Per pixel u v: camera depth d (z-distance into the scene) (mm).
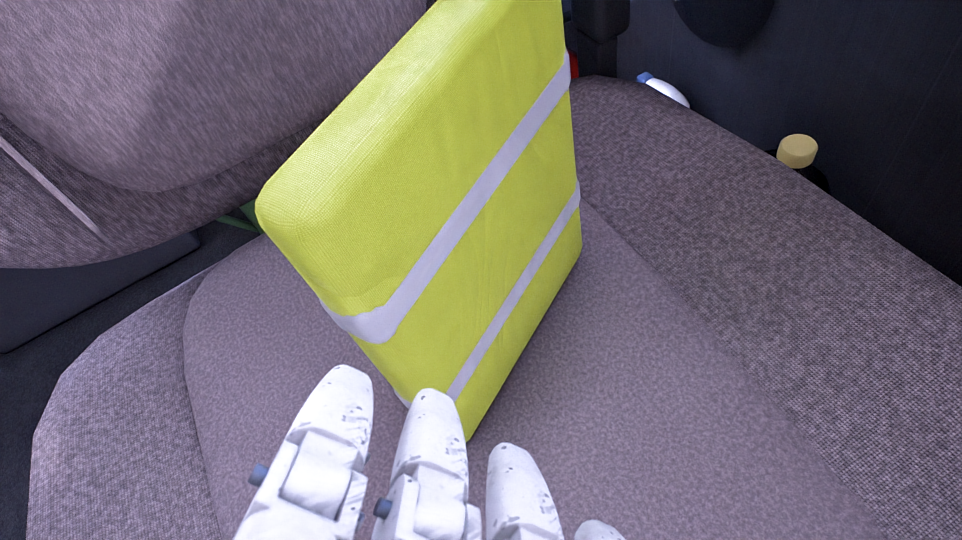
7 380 1068
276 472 79
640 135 407
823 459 271
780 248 327
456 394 264
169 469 347
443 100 177
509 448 123
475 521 91
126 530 324
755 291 323
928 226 496
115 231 393
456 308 234
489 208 228
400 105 166
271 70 356
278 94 367
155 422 371
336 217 155
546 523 101
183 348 398
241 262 425
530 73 218
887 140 488
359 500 83
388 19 371
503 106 209
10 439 990
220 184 408
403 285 194
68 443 363
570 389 313
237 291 408
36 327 1092
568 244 325
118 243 402
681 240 356
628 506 274
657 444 287
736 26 556
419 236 192
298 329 376
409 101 167
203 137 362
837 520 255
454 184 199
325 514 81
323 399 100
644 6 679
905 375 276
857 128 508
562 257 324
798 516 258
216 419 353
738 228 343
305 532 73
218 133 365
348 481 85
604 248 362
